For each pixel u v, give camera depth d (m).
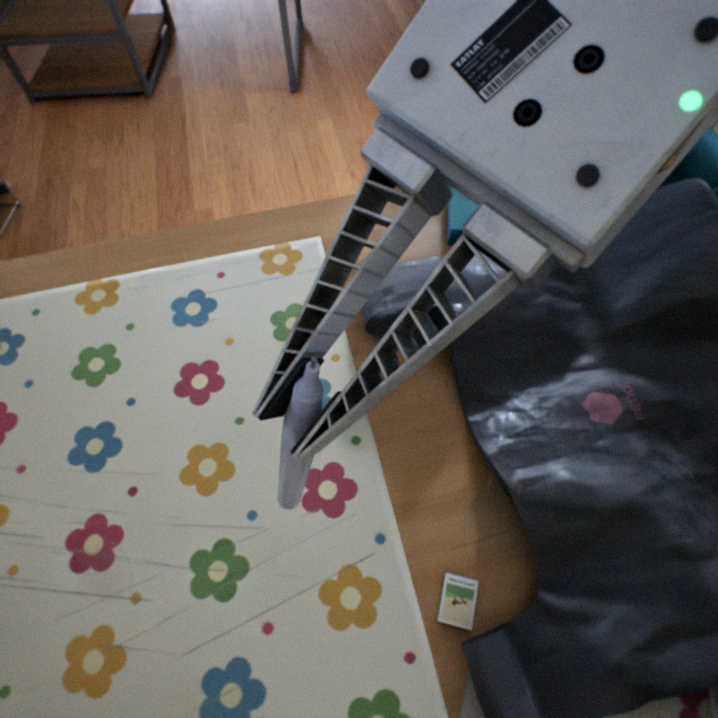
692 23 0.127
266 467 0.362
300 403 0.186
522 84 0.144
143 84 1.781
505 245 0.152
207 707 0.291
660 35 0.130
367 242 0.175
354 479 0.356
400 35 1.997
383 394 0.187
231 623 0.313
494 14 0.147
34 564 0.331
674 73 0.129
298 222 0.478
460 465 0.360
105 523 0.344
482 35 0.148
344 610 0.316
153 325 0.423
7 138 1.734
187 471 0.361
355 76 1.863
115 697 0.294
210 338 0.416
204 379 0.397
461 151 0.152
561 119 0.140
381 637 0.308
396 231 0.174
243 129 1.723
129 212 1.540
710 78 0.125
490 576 0.324
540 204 0.143
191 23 2.076
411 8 2.100
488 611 0.314
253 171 1.618
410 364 0.171
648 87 0.131
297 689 0.295
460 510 0.345
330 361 0.403
